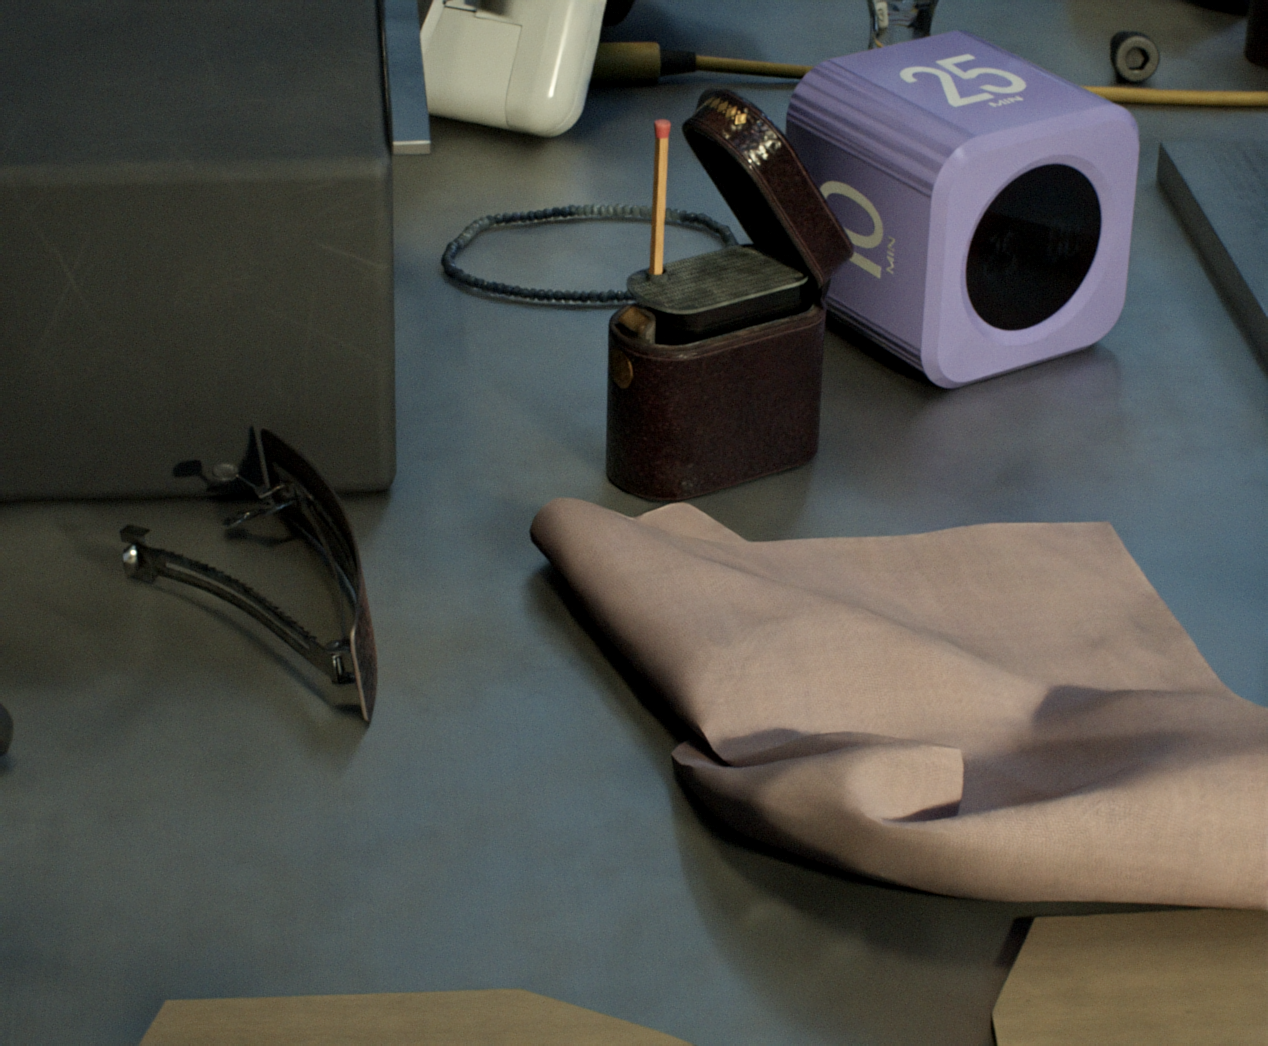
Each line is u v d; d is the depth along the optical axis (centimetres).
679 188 82.1
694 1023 52.5
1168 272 78.3
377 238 64.8
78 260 64.4
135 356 65.5
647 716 60.5
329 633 62.9
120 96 66.9
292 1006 52.1
